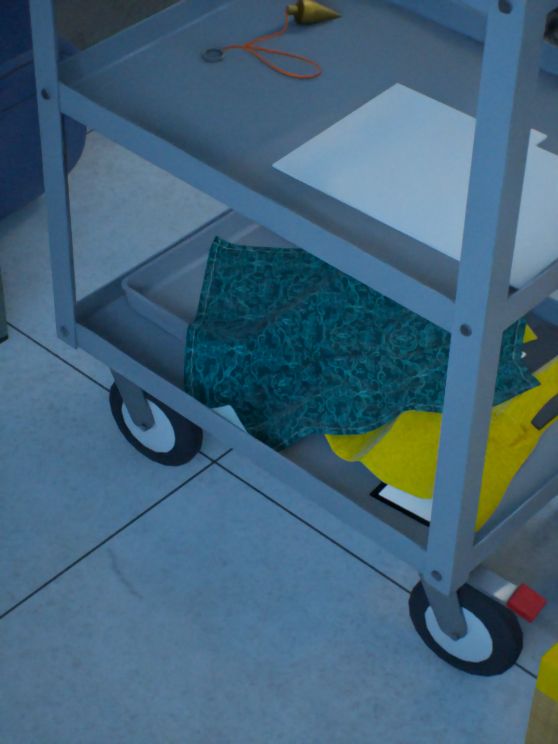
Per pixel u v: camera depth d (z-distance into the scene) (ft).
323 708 5.718
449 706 5.735
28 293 7.308
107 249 7.546
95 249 7.544
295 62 5.804
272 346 6.086
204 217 7.735
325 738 5.628
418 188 5.262
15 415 6.744
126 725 5.651
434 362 5.976
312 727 5.660
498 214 4.417
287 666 5.846
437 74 5.766
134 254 7.523
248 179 5.293
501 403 5.917
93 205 7.785
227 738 5.620
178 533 6.293
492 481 5.709
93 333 6.106
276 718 5.684
